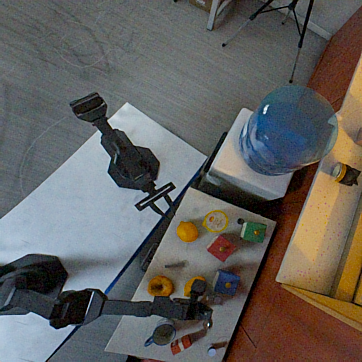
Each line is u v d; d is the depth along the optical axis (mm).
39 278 932
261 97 2365
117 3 1997
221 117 2169
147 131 1304
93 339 1467
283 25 2653
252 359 924
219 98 2198
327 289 1101
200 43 2234
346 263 1115
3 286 854
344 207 1233
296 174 1554
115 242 1128
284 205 1466
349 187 1270
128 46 1965
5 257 961
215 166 1157
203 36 2260
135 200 1207
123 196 1188
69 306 763
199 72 2174
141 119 1303
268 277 1173
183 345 989
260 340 947
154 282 1023
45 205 1048
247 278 1219
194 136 2039
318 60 2710
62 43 1766
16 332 930
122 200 1182
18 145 1534
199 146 2039
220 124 2152
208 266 1160
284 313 903
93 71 1816
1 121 1526
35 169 1542
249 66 2386
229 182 1334
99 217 1124
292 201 1393
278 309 953
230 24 2401
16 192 1479
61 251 1034
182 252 1128
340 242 1181
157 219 1229
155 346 992
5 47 1621
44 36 1727
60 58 1740
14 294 830
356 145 1345
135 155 988
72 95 1724
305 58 2669
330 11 2530
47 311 747
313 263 1105
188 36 2201
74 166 1126
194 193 1214
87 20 1872
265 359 851
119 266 1111
